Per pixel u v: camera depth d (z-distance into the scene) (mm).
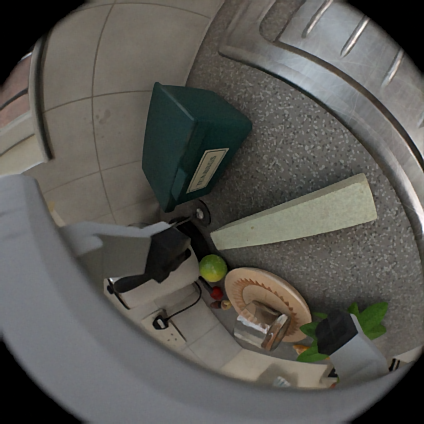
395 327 56
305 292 174
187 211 347
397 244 71
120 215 396
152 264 53
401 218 66
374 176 81
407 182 53
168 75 172
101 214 336
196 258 318
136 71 137
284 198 161
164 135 141
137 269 52
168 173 161
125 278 194
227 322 435
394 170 61
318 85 83
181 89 133
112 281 233
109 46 76
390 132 53
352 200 76
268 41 86
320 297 156
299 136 122
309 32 53
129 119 202
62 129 126
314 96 91
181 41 124
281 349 260
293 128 123
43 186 157
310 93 92
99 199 295
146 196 410
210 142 138
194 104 120
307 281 167
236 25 89
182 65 167
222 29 105
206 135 126
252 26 81
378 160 72
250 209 205
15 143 95
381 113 52
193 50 148
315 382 357
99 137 189
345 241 118
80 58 63
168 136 135
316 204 99
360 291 109
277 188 163
